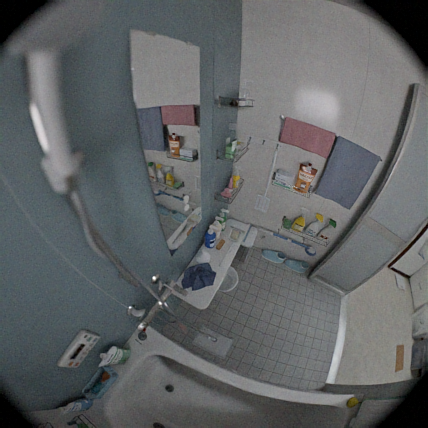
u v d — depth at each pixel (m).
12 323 0.118
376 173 0.607
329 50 0.338
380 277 1.185
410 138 0.258
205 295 0.899
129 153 0.366
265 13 0.332
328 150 0.697
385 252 0.664
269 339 0.999
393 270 1.182
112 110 0.264
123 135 0.325
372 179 0.648
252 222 1.502
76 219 0.287
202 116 0.591
